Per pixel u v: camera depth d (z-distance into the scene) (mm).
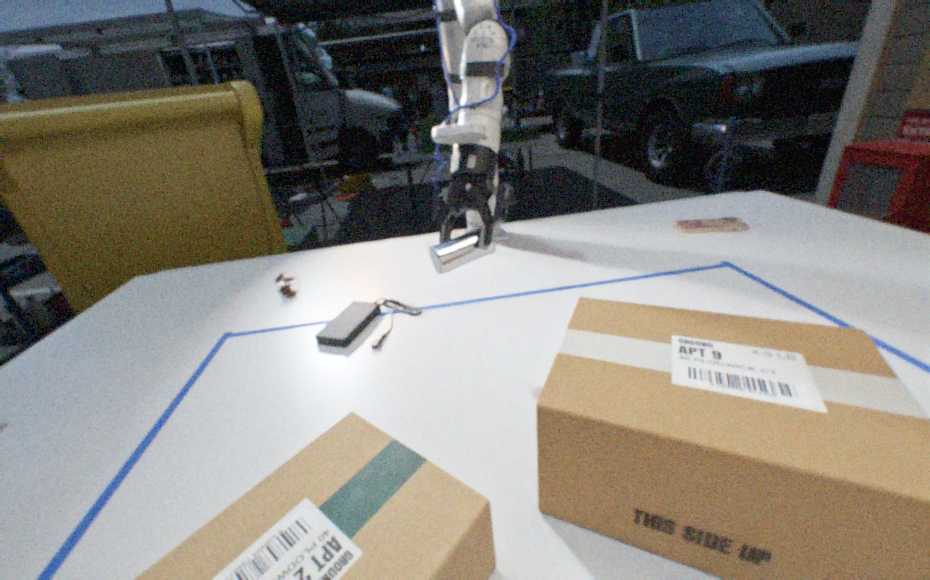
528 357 616
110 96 1291
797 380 324
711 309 677
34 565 404
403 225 4087
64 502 469
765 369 339
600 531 366
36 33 4292
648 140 4488
